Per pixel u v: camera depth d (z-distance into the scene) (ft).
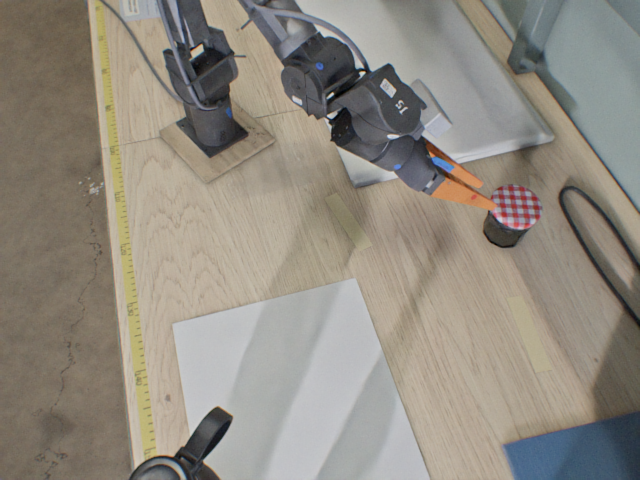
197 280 2.525
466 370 2.308
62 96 7.173
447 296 2.497
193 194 2.795
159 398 2.226
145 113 3.106
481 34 3.535
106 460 4.727
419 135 2.179
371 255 2.611
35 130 6.836
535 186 2.854
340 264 2.582
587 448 2.119
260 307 2.450
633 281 2.551
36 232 6.004
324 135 3.030
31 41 7.783
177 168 2.888
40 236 5.977
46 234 5.992
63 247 5.904
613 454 2.108
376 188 2.832
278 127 3.058
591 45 2.852
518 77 3.314
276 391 2.244
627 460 2.096
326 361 2.317
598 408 2.225
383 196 2.804
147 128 3.042
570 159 2.959
